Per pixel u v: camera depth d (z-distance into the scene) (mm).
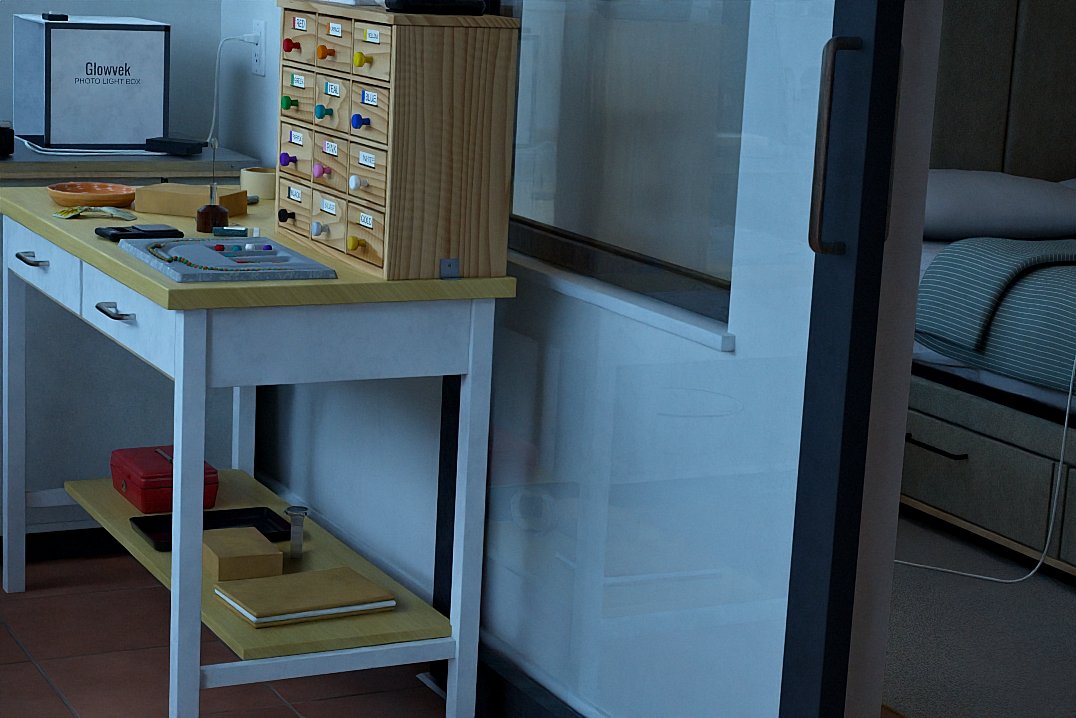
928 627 4068
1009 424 4458
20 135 4344
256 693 3539
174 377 3014
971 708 3644
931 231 4948
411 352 3146
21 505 3962
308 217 3347
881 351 2686
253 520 3792
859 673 2776
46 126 4124
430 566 3781
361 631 3243
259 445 4542
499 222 3152
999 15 5534
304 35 3326
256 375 3039
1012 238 5096
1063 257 4506
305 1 3317
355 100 3156
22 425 3931
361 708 3496
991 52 5546
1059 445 4323
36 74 4342
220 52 4645
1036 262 4472
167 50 4204
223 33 4622
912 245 2674
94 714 3408
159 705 3462
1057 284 4365
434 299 3114
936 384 4684
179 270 3007
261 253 3221
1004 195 5046
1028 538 4421
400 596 3421
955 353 4559
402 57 3027
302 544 3624
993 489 4514
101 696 3488
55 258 3556
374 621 3292
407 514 3860
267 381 3049
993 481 4513
